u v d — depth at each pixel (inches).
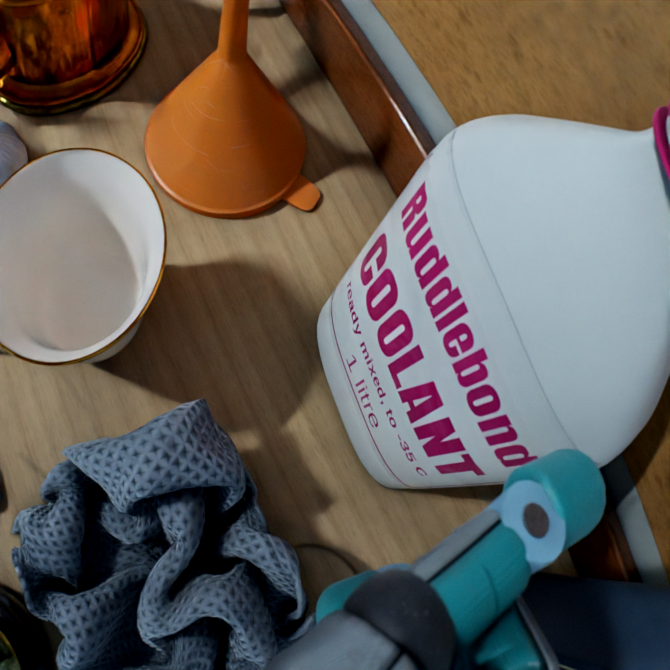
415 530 10.29
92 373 8.93
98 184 7.58
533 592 7.25
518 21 7.43
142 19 11.52
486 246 4.78
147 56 11.64
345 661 2.17
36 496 7.81
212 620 7.87
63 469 7.12
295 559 7.68
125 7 10.19
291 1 13.26
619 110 6.49
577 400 4.31
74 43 9.14
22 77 9.35
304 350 10.70
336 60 12.61
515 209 4.47
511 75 8.13
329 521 9.73
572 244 4.10
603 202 3.83
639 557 9.85
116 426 8.81
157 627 6.62
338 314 9.04
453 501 10.82
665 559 8.45
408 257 6.17
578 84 6.97
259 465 9.60
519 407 4.92
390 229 6.66
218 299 10.36
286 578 7.70
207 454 7.21
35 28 8.13
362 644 2.28
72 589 7.10
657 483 8.24
